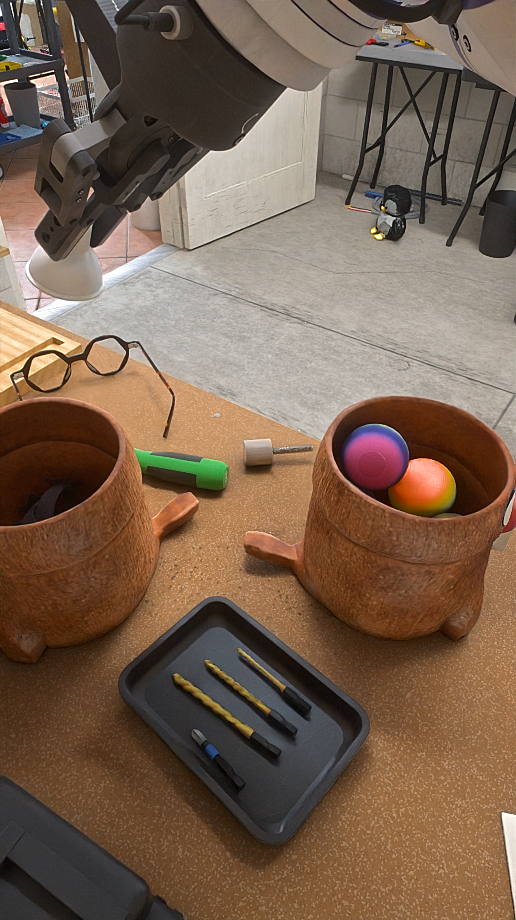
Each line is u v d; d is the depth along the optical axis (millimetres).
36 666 471
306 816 379
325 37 258
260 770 416
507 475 430
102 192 344
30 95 3815
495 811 403
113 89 320
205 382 2257
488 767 422
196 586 525
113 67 320
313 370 2318
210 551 552
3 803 357
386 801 406
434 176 3514
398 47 2892
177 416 690
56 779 414
